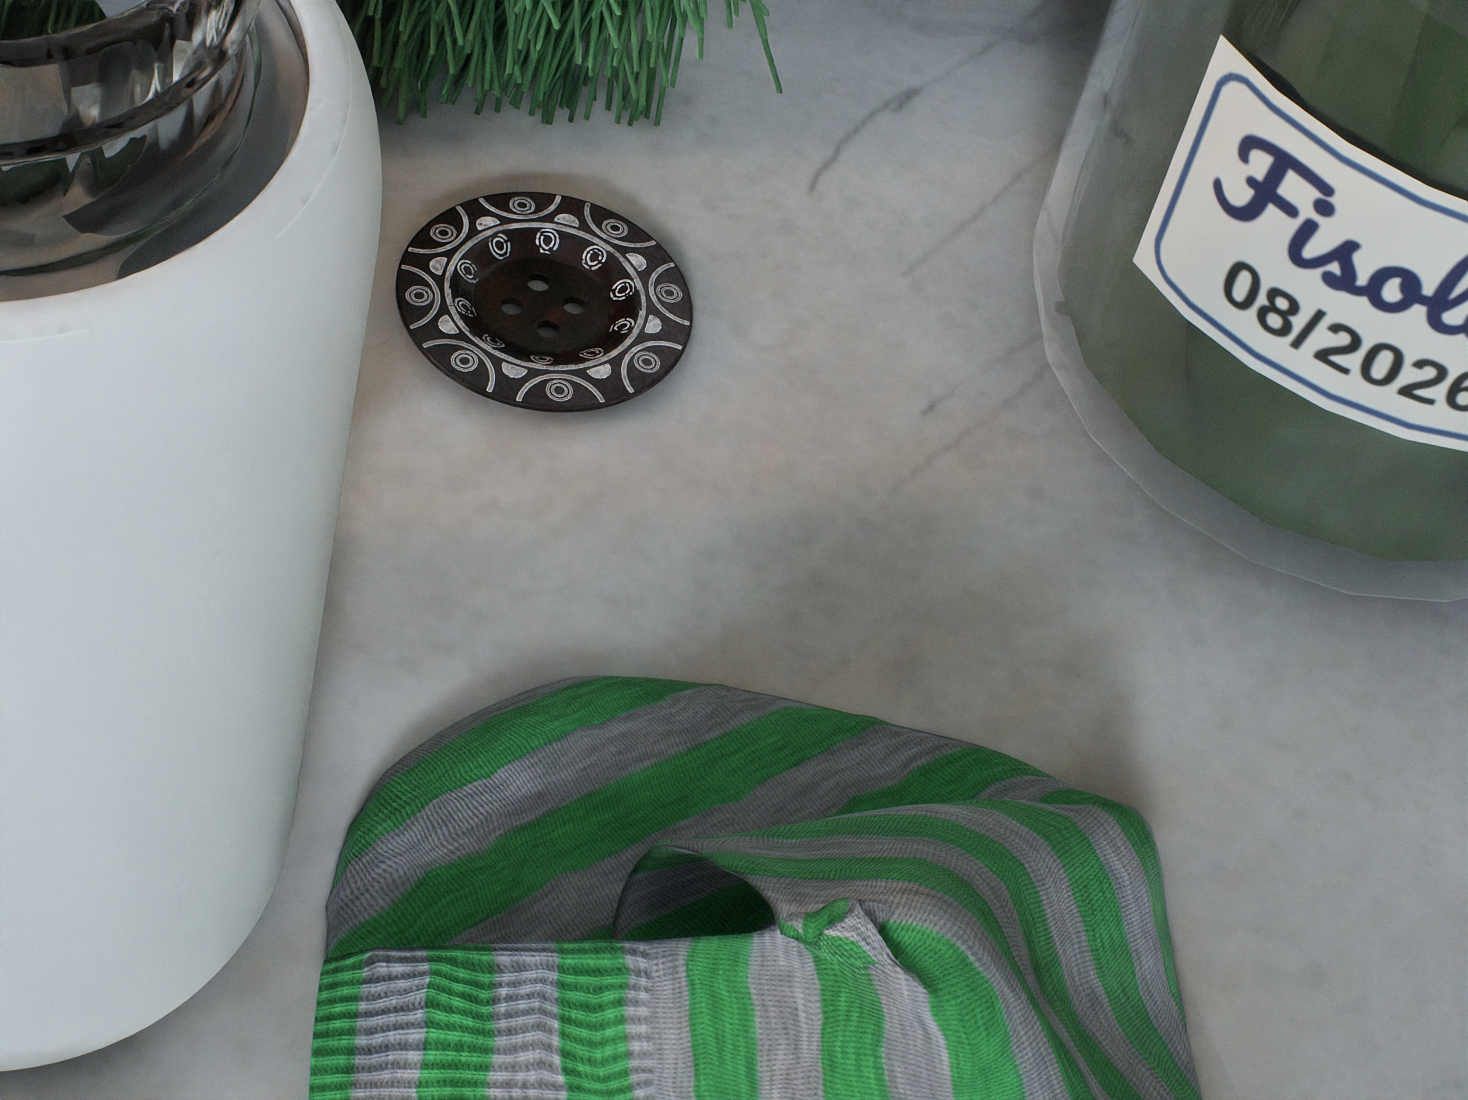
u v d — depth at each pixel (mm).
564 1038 356
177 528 290
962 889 344
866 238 478
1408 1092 395
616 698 405
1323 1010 401
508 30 474
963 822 365
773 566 432
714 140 486
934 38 512
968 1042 330
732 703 410
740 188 480
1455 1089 397
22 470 273
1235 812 419
